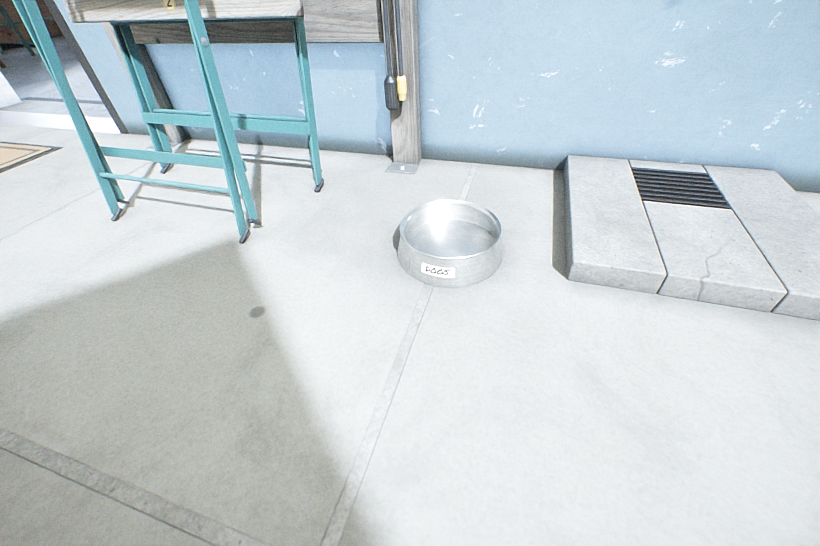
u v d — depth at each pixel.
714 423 0.406
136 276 0.660
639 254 0.569
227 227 0.772
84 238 0.767
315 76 0.932
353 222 0.762
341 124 0.997
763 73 0.665
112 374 0.498
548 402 0.435
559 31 0.717
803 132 0.702
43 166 1.085
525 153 0.893
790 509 0.342
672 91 0.724
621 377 0.455
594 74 0.745
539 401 0.437
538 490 0.364
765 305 0.516
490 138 0.896
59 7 1.034
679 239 0.593
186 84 1.070
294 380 0.476
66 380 0.495
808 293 0.489
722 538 0.328
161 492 0.381
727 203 0.672
